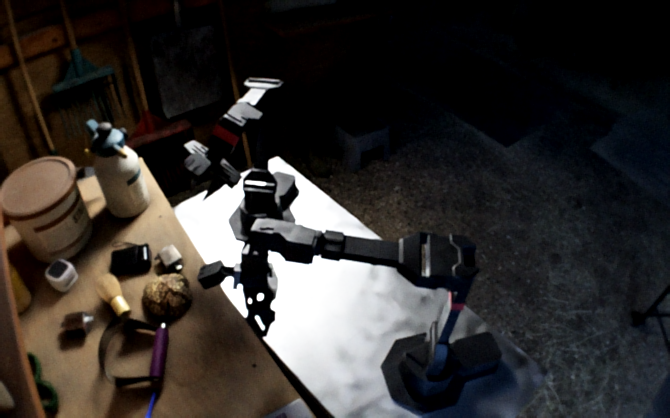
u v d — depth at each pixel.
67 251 0.978
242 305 1.115
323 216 1.375
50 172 0.953
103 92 1.810
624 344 1.817
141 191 1.100
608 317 1.937
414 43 4.272
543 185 2.684
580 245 2.301
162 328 0.848
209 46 1.945
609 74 4.228
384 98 3.377
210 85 2.063
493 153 2.909
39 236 0.902
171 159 2.277
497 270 2.149
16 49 1.364
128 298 0.928
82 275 0.962
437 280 0.667
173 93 1.958
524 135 3.110
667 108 3.803
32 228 0.879
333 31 2.459
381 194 2.535
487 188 2.628
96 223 1.090
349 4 2.200
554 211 2.504
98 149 0.968
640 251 2.281
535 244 2.293
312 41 2.410
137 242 1.052
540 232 2.364
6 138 1.596
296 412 0.652
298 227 0.715
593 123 3.357
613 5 4.013
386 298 1.157
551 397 1.636
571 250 2.269
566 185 2.701
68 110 1.742
